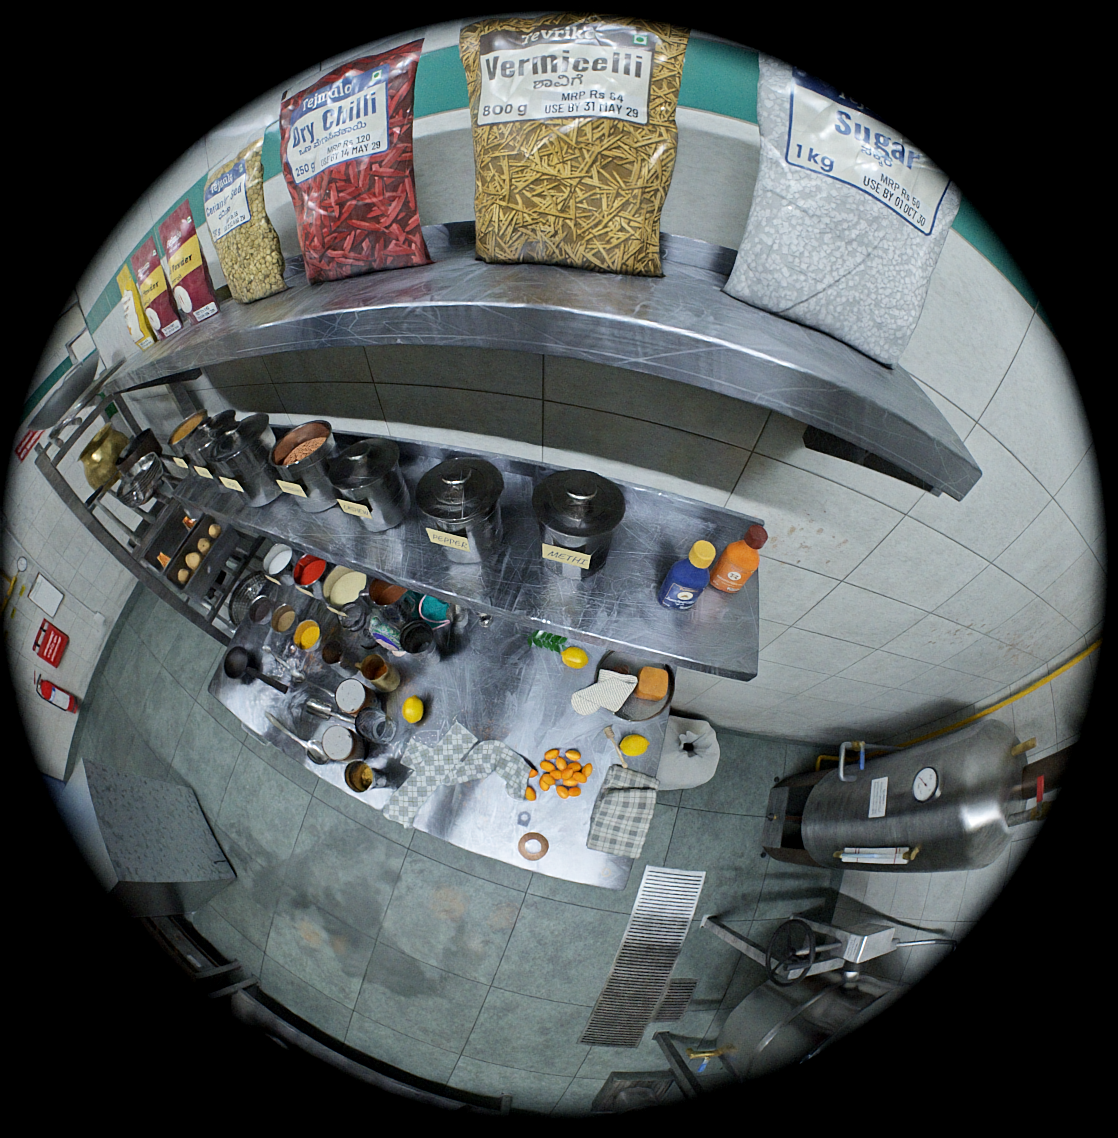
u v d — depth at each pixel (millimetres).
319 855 1174
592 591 482
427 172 239
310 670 892
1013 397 175
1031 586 326
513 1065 568
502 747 817
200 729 1405
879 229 100
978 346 173
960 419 254
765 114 77
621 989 884
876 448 150
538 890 1200
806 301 171
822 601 637
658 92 88
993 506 298
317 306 190
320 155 127
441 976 898
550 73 82
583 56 68
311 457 469
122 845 432
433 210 283
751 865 1216
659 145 123
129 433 3234
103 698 1290
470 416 545
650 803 706
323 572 971
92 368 396
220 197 141
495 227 191
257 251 211
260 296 258
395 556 503
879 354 174
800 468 436
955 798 419
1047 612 325
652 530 542
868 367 167
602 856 676
